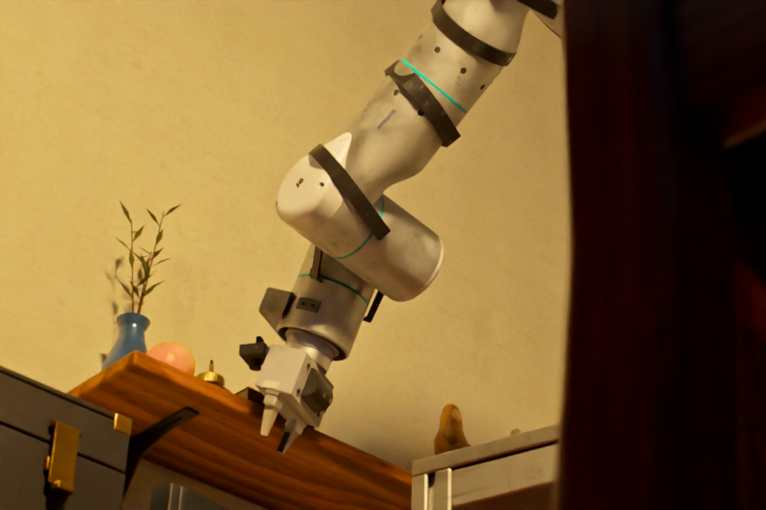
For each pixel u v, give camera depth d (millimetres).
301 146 2831
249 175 2717
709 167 419
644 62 425
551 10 2118
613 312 392
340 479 2381
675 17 434
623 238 403
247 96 2787
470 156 3143
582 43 444
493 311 3010
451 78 2109
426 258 2196
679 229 396
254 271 2641
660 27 429
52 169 2438
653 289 386
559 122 3391
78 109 2518
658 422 364
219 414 2235
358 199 2118
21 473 1683
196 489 2391
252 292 2620
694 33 427
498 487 1522
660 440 361
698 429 370
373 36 3083
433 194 3023
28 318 2305
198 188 2627
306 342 2217
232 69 2787
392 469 2380
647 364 375
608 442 370
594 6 447
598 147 423
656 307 383
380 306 2810
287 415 2231
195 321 2515
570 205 421
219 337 2536
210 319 2538
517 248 3131
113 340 2394
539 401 3001
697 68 421
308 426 2311
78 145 2491
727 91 411
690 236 399
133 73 2627
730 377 388
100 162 2508
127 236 2488
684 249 394
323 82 2935
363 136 2121
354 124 2140
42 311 2327
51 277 2361
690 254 395
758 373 635
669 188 403
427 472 1569
